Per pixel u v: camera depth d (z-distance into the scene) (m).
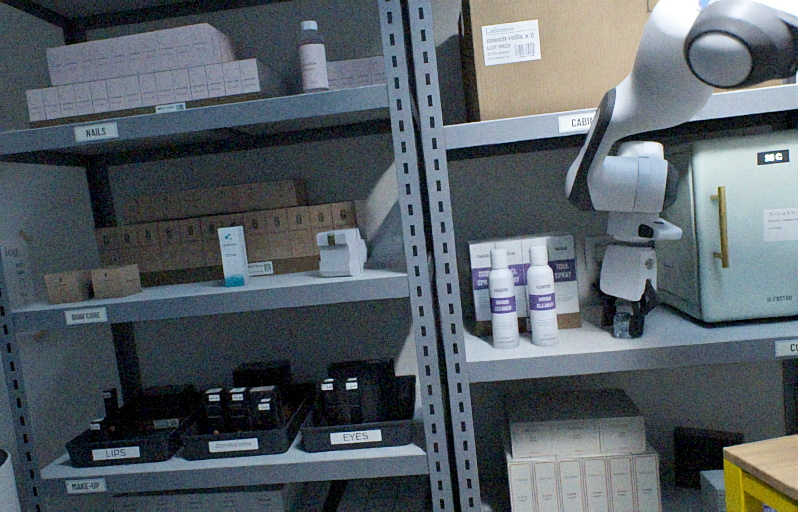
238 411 1.236
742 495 0.832
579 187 1.018
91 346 1.624
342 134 1.491
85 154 1.520
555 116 1.044
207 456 1.213
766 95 1.009
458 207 1.493
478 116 1.128
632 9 1.067
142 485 1.195
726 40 0.626
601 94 1.087
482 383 1.539
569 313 1.261
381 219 1.514
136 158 1.546
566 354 1.090
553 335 1.149
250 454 1.207
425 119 1.062
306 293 1.120
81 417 1.651
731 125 1.407
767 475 0.777
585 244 1.467
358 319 1.549
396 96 1.062
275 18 1.481
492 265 1.161
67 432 1.660
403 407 1.386
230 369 1.596
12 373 1.190
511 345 1.161
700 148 1.105
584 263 1.481
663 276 1.345
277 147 1.517
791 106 1.008
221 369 1.598
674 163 1.213
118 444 1.224
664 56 0.759
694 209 1.149
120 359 1.595
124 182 1.564
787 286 1.118
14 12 1.539
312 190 1.522
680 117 0.830
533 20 1.078
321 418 1.354
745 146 1.097
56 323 1.172
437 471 1.134
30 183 1.587
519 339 1.224
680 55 0.747
